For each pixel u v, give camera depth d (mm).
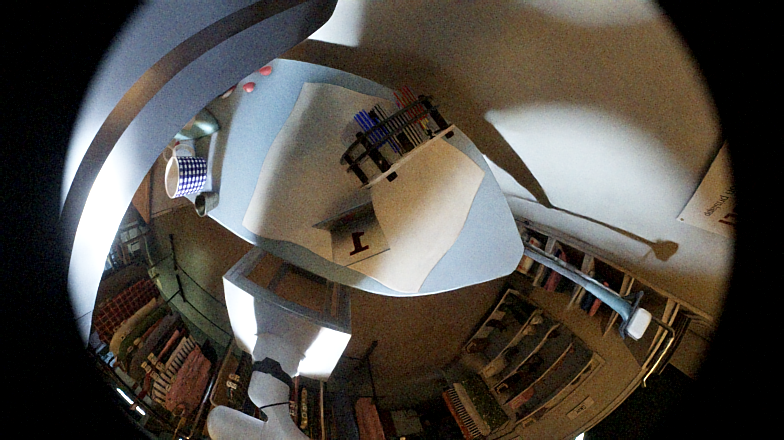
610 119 64
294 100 220
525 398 604
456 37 137
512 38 88
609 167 129
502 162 504
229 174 215
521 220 1161
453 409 1081
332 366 401
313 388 1638
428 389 2288
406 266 346
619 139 68
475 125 388
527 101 191
